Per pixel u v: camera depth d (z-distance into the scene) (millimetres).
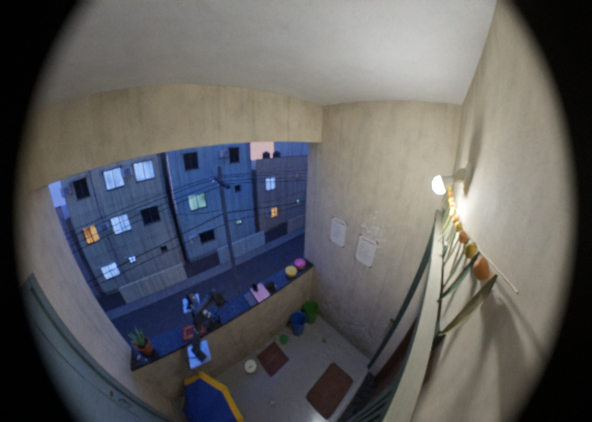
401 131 1085
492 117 207
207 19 316
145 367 897
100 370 448
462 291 230
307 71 785
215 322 1384
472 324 144
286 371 1747
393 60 520
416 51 403
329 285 2184
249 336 1817
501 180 160
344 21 359
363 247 1627
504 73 123
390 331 1372
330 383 1590
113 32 186
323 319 2472
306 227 2318
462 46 261
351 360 1837
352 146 1481
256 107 1140
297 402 1408
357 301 1826
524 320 50
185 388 1092
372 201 1446
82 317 480
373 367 1589
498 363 61
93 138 460
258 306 1786
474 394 70
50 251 330
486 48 188
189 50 448
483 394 58
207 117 920
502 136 159
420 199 1085
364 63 612
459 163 631
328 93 1173
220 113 972
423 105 893
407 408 152
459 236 287
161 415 823
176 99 748
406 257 1262
